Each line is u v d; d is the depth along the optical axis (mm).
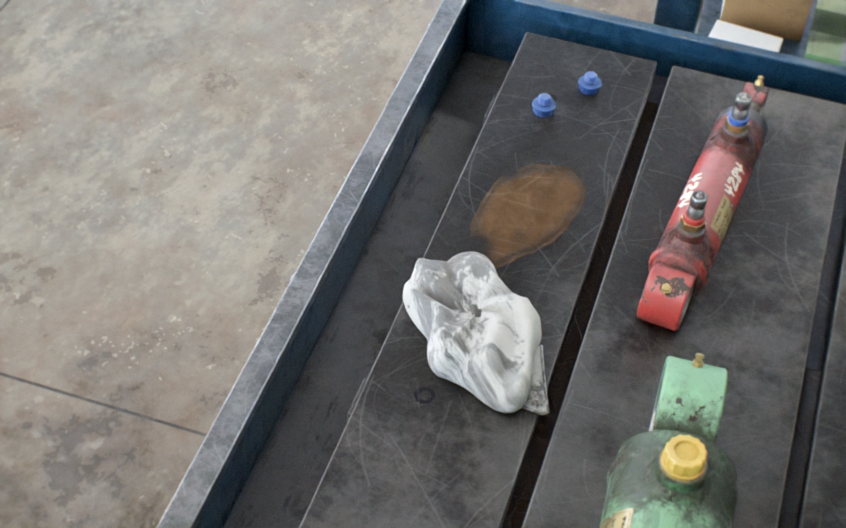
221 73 2720
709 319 1196
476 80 1522
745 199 1302
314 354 1246
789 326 1194
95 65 2722
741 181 1262
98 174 2509
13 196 2461
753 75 1459
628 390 1139
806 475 1096
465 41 1549
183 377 2196
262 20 2843
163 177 2510
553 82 1410
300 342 1201
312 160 2557
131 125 2604
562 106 1385
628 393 1136
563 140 1349
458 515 1049
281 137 2597
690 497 955
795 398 1140
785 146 1356
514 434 1103
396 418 1109
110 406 2150
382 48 2795
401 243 1346
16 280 2324
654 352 1168
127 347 2234
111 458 2084
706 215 1214
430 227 1362
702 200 1152
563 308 1198
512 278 1220
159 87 2683
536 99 1376
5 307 2282
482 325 1126
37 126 2592
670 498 955
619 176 1328
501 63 1545
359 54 2778
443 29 1428
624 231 1266
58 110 2625
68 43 2766
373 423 1105
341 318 1276
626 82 1415
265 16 2852
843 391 1147
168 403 2159
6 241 2385
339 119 2639
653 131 1364
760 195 1306
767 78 1456
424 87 1414
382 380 1136
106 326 2262
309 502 1137
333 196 2493
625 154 1339
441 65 1466
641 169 1325
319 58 2764
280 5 2880
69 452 2089
